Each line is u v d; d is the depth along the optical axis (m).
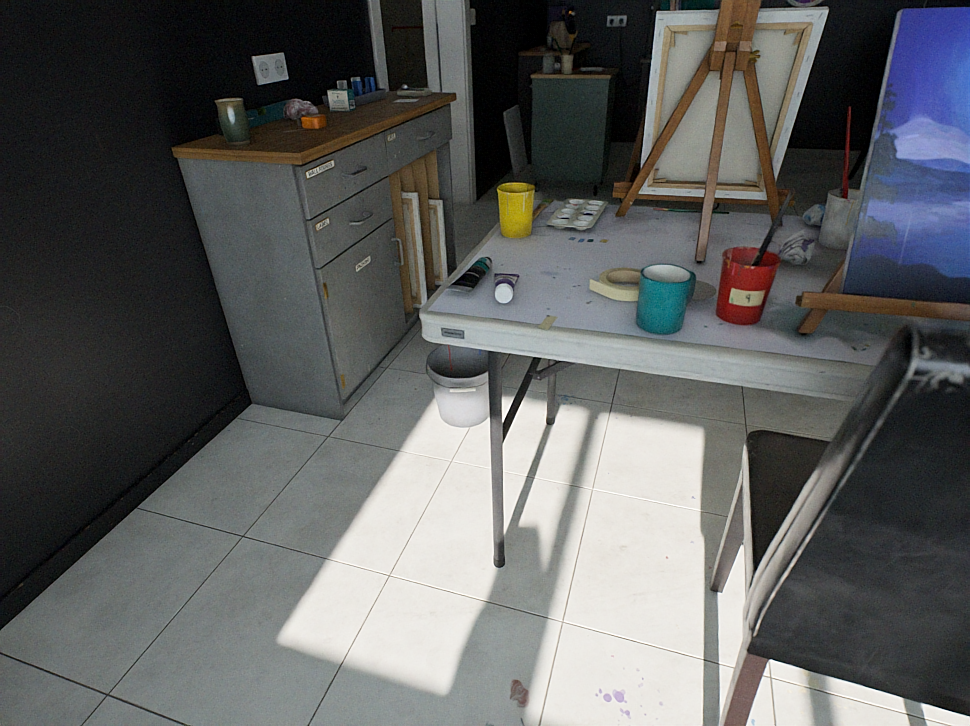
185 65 1.626
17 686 1.230
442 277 2.674
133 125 1.499
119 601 1.402
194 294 1.775
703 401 2.029
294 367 1.925
